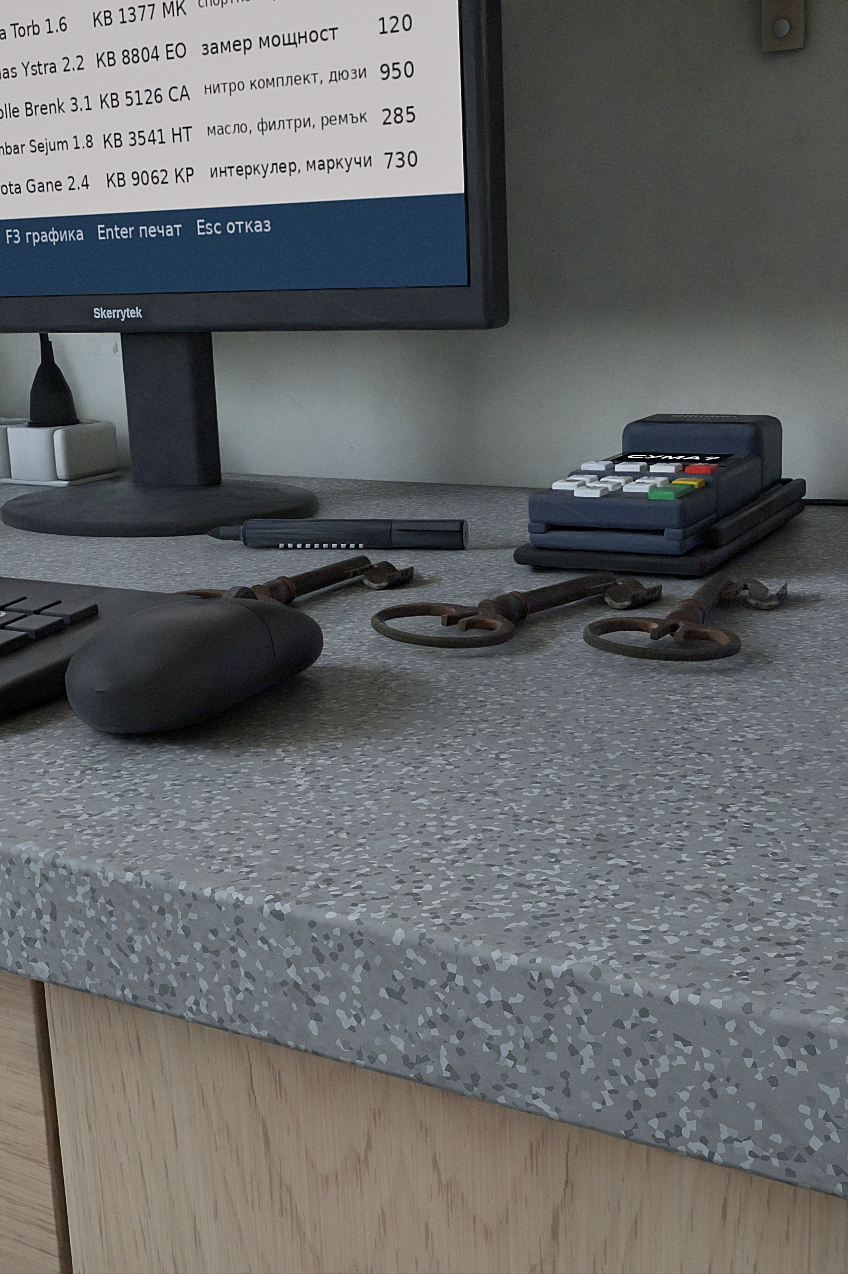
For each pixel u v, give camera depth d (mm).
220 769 500
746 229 931
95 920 431
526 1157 424
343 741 523
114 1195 513
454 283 830
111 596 657
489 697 566
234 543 882
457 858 420
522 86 984
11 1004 519
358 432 1101
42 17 931
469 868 413
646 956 359
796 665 591
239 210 890
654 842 425
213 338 1147
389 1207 453
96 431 1138
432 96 813
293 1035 403
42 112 947
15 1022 520
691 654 584
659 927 373
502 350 1030
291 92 856
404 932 378
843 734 509
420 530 833
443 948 373
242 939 405
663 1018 346
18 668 575
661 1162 402
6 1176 540
